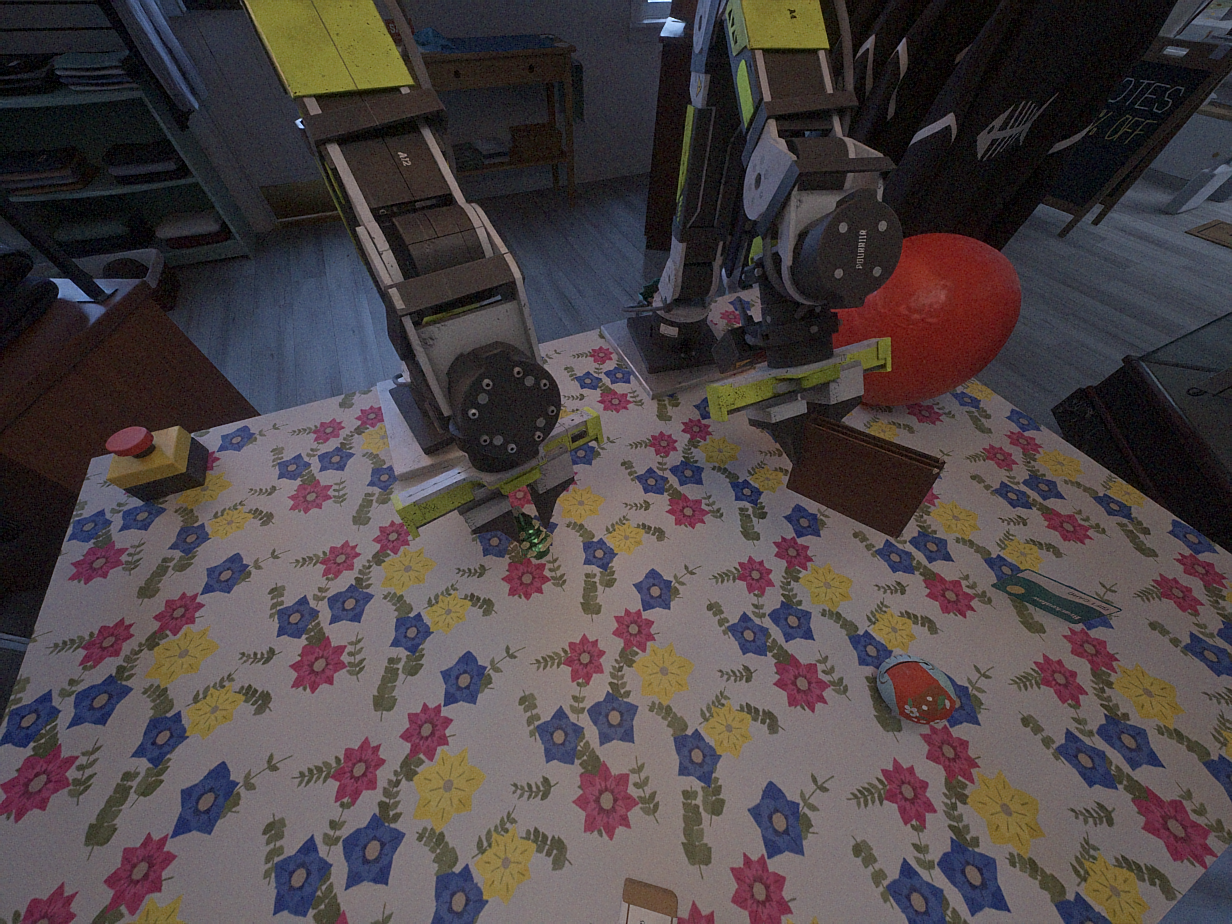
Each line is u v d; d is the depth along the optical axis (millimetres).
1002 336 518
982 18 771
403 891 338
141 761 385
